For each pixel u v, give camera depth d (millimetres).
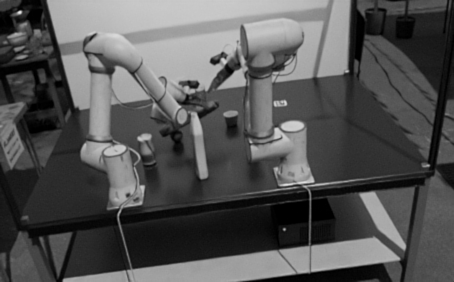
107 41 1790
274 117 2600
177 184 2146
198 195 2055
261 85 1733
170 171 2247
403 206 3144
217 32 2812
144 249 2655
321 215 2494
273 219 2676
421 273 2640
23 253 3179
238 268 2450
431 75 4921
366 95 2722
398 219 3040
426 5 7319
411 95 4550
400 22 5897
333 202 2820
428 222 2986
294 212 2539
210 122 2635
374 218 2660
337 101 2691
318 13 2787
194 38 2822
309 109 2639
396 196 3241
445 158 3572
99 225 2024
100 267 2573
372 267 2718
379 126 2397
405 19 5935
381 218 2654
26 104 3363
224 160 2274
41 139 4646
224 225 2752
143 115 2821
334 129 2416
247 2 2722
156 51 2850
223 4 2719
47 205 2131
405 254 2350
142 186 2141
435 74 4935
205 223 2787
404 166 2074
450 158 3566
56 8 2648
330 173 2086
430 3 7408
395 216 3068
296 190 2012
